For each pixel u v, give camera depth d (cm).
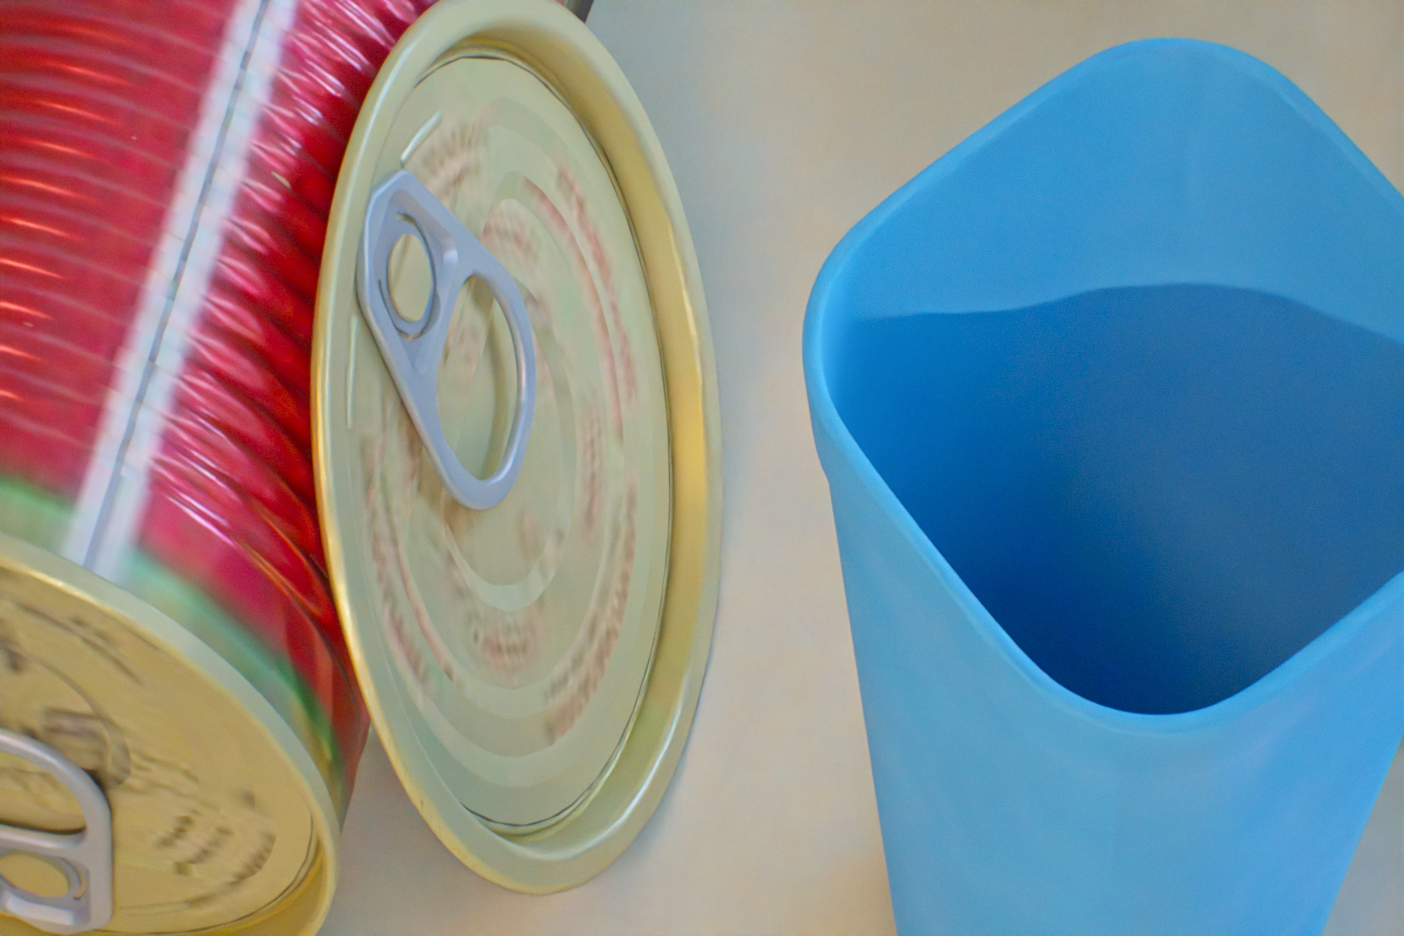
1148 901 44.0
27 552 43.7
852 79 57.3
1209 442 48.3
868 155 56.7
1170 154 45.6
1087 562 50.0
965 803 44.5
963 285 45.4
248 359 45.9
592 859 49.9
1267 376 46.9
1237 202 45.7
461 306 48.9
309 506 46.2
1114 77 44.7
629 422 52.3
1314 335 45.8
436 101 48.6
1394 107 57.0
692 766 52.1
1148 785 41.7
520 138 50.3
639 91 57.3
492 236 49.7
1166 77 44.9
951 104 57.1
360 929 51.1
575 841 49.8
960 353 46.1
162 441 45.0
